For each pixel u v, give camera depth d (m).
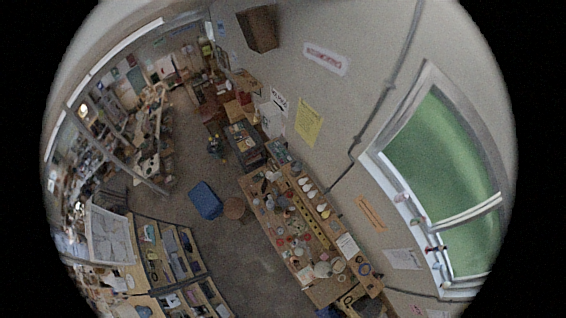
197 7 1.084
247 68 1.403
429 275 0.292
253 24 0.528
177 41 3.336
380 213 0.638
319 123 0.824
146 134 2.112
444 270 0.227
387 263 0.667
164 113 3.610
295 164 1.204
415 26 0.131
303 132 1.045
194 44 3.885
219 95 2.206
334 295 0.954
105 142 1.981
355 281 0.984
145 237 1.002
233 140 2.037
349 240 0.905
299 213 1.460
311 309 1.403
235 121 2.244
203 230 2.102
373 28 0.259
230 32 1.264
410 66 0.237
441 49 0.111
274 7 0.526
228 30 1.281
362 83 0.439
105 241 0.416
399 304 0.525
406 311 0.408
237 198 1.821
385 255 0.668
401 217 0.477
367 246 0.863
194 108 3.827
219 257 1.879
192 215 2.227
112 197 1.612
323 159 0.975
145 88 3.565
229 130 2.143
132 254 0.647
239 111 2.231
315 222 1.368
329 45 0.457
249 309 1.408
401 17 0.152
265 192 1.585
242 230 2.146
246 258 1.902
